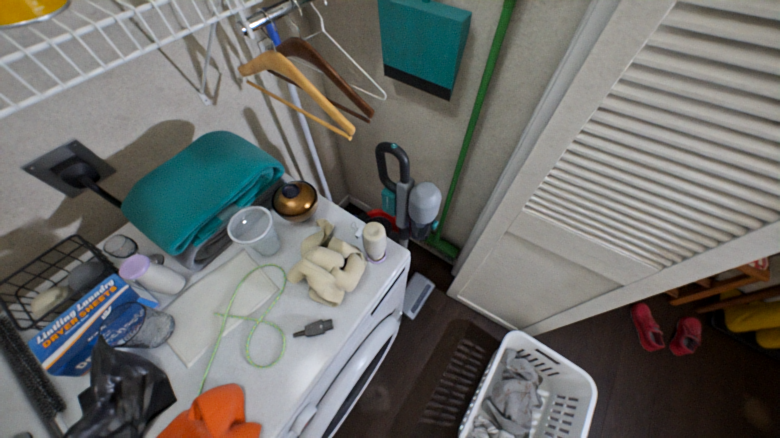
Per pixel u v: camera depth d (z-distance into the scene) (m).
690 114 0.428
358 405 1.325
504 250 0.972
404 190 0.789
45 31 0.541
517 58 0.683
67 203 0.698
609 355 1.433
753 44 0.354
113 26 0.612
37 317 0.604
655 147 0.489
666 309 1.555
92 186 0.657
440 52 0.702
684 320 1.494
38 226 0.675
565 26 0.585
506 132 0.846
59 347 0.515
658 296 1.594
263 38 0.896
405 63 0.794
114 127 0.700
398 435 1.263
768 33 0.336
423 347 1.459
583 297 0.931
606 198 0.617
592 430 1.269
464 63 0.770
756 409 1.307
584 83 0.469
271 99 1.034
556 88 0.618
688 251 0.605
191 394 0.526
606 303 0.877
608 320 1.526
